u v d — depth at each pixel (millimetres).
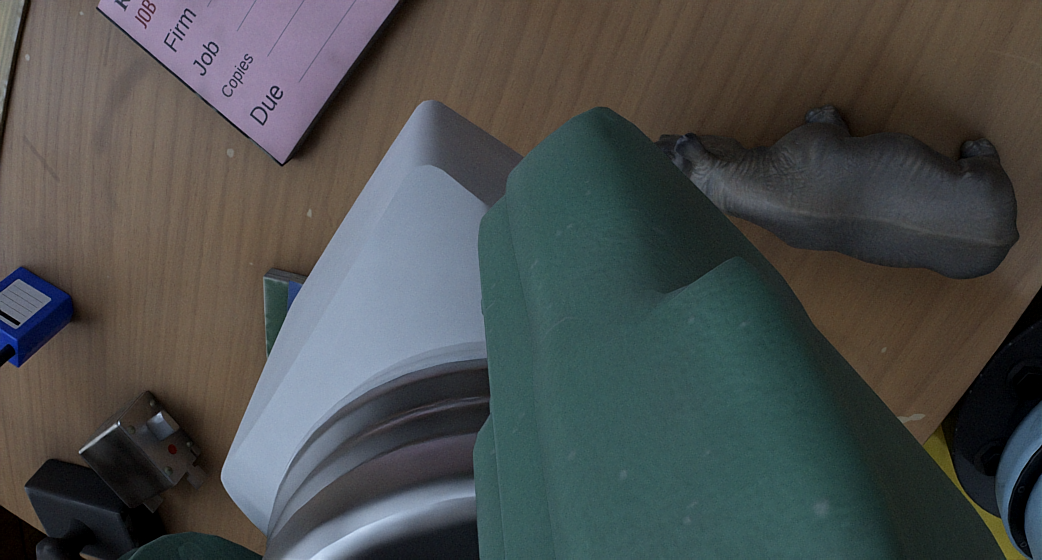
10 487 491
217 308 360
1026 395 363
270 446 77
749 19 250
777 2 245
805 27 247
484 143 117
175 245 349
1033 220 256
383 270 74
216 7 280
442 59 281
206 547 80
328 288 86
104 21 302
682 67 264
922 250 217
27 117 335
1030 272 265
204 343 373
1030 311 367
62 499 423
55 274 377
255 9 277
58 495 425
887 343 294
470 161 94
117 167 336
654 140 278
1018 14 224
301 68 285
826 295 291
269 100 294
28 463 468
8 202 363
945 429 421
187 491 433
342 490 52
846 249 229
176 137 321
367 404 62
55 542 404
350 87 294
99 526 424
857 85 252
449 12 272
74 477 438
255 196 326
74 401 422
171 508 446
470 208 77
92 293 377
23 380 427
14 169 351
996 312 276
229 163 322
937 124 250
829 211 216
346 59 279
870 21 240
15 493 493
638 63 267
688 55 261
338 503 50
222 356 374
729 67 260
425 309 72
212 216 336
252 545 442
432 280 73
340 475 56
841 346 299
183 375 387
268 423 78
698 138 247
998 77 236
